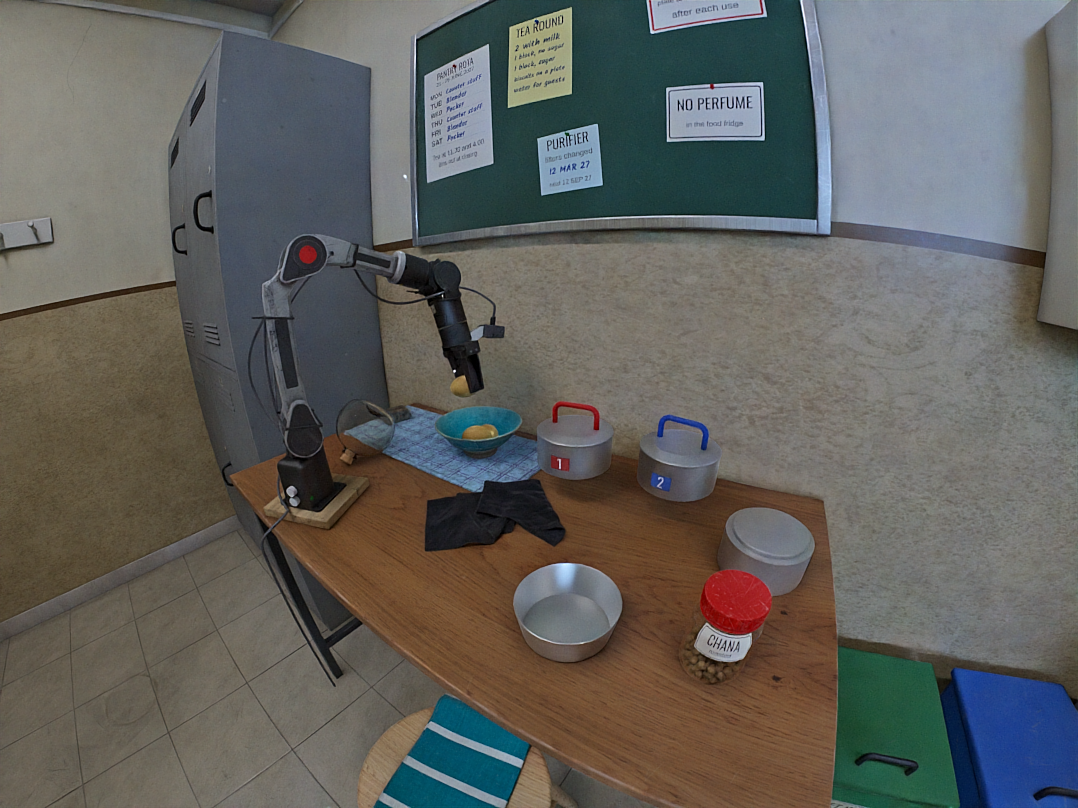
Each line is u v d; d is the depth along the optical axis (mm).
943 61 265
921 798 216
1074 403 261
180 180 888
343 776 614
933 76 284
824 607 349
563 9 547
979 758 219
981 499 381
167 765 489
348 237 973
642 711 274
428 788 367
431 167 832
